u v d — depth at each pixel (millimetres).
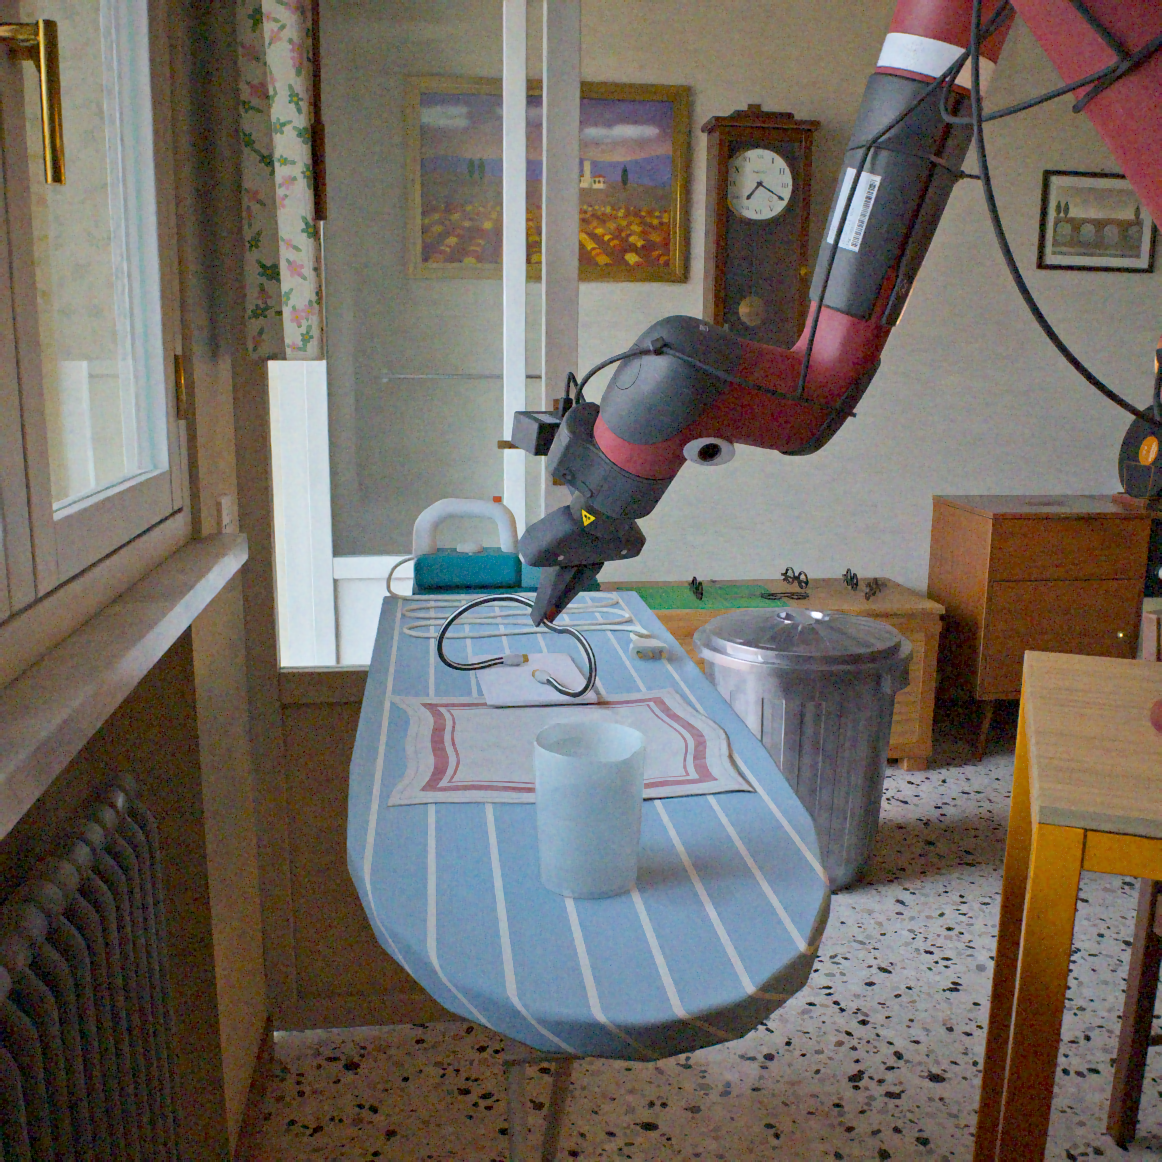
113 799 1212
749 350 921
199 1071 1539
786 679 2444
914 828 2935
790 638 2493
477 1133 1765
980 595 3329
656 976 629
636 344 912
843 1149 1734
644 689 1167
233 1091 1612
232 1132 1594
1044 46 711
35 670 877
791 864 770
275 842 1934
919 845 2833
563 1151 1727
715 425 920
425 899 715
